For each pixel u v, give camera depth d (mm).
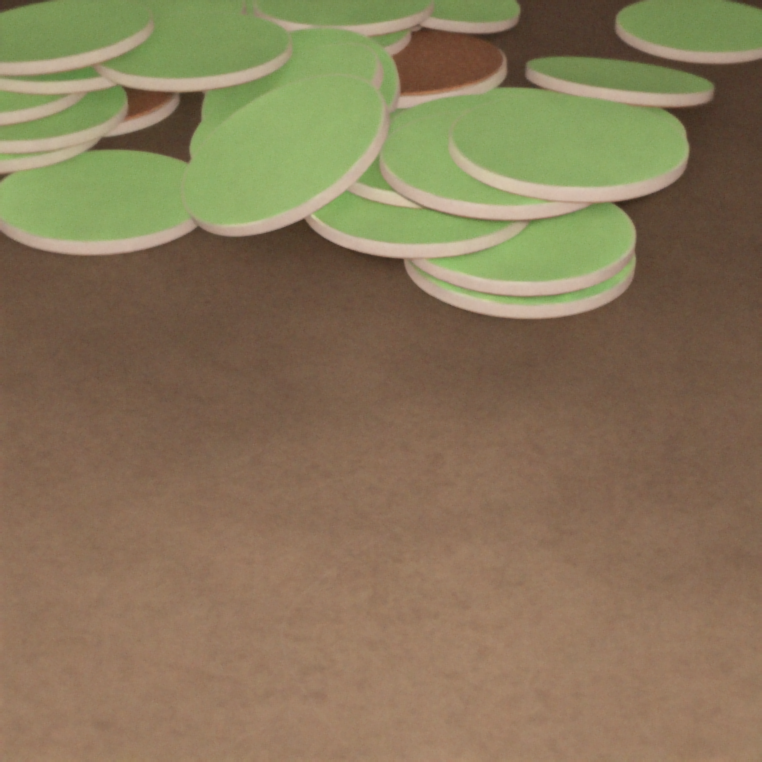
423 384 671
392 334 706
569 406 658
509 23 1037
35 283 740
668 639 535
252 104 812
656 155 718
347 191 758
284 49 860
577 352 695
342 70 826
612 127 745
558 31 1048
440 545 577
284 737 493
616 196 691
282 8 953
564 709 506
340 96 782
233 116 811
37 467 614
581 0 1103
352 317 718
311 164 750
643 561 571
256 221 737
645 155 718
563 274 705
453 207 694
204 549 572
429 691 512
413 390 666
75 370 675
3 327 705
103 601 547
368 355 690
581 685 515
